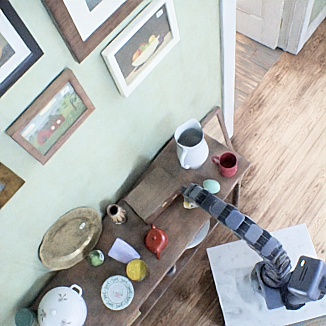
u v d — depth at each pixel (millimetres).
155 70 1358
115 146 1440
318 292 857
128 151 1549
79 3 882
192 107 1820
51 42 899
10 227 1189
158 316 2205
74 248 1563
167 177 1613
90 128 1240
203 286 2232
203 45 1544
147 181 1621
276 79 2720
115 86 1218
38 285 1579
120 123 1374
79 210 1461
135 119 1445
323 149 2447
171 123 1731
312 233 2246
